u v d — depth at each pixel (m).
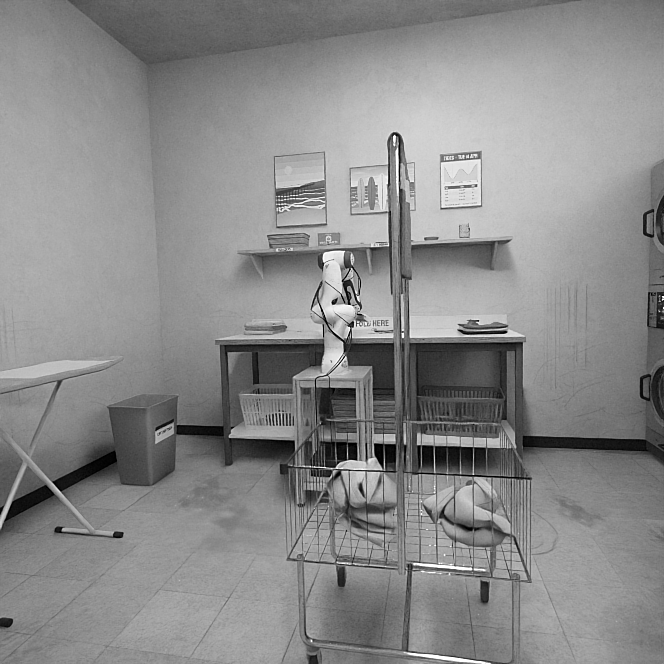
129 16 3.172
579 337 3.309
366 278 3.588
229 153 3.736
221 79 3.701
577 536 2.167
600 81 3.155
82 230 3.089
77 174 3.052
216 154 3.759
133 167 3.637
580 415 3.349
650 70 3.089
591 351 3.300
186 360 3.960
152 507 2.605
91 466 3.123
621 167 3.170
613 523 2.277
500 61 3.272
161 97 3.818
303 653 1.502
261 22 3.285
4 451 2.501
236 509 2.549
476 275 3.420
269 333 3.380
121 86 3.507
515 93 3.269
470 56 3.310
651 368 3.118
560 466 3.035
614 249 3.218
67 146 2.970
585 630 1.568
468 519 1.367
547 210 3.286
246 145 3.701
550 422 3.395
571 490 2.667
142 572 1.980
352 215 3.572
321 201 3.594
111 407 2.868
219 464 3.257
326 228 3.622
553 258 3.303
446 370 3.519
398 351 1.205
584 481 2.786
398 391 1.213
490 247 3.384
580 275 3.276
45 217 2.791
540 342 3.365
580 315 3.296
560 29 3.179
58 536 2.309
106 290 3.312
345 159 3.549
